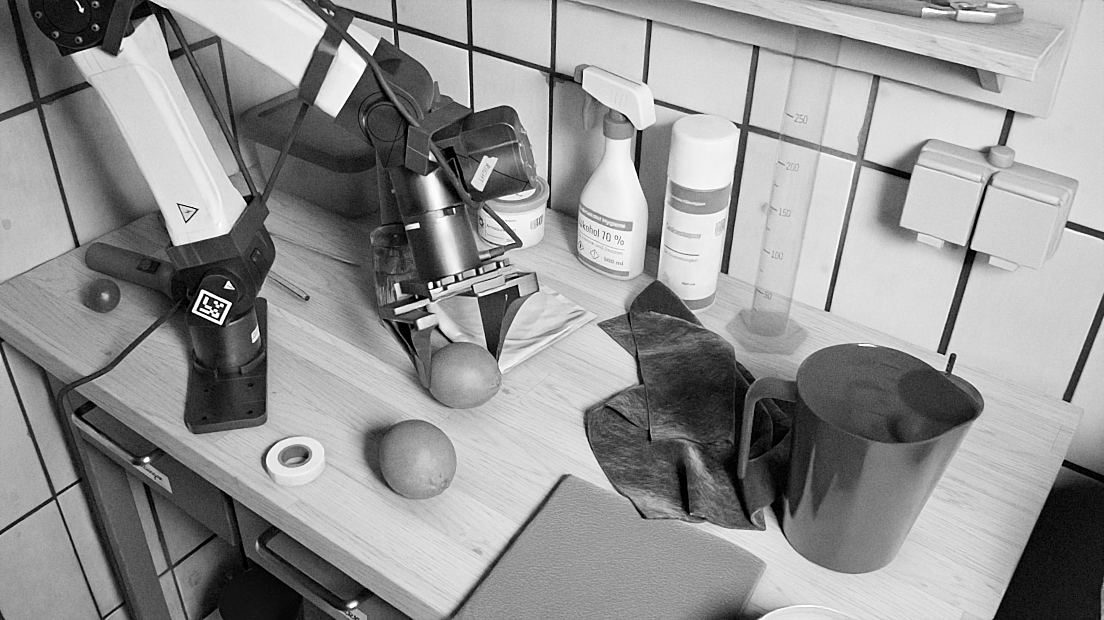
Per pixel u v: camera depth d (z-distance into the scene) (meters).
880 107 0.951
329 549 0.821
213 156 0.874
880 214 1.001
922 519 0.833
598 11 1.094
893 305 1.039
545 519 0.814
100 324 1.048
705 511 0.821
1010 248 0.879
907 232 0.993
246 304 0.912
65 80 1.108
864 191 1.001
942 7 0.792
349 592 0.921
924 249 0.990
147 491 1.430
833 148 1.000
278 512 0.848
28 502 1.265
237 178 1.315
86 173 1.171
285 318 1.059
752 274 1.130
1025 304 0.952
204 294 0.897
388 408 0.942
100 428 1.122
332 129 1.235
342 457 0.888
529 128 1.233
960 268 0.977
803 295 1.101
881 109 0.951
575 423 0.927
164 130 0.826
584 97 1.159
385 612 0.894
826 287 1.079
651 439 0.907
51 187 1.141
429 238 0.848
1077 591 1.058
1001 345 0.986
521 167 0.823
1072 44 0.822
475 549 0.802
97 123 1.160
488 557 0.796
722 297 1.098
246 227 0.894
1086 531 1.020
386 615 0.896
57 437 1.268
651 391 0.948
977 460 0.891
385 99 0.790
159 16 0.831
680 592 0.755
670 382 0.957
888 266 1.022
